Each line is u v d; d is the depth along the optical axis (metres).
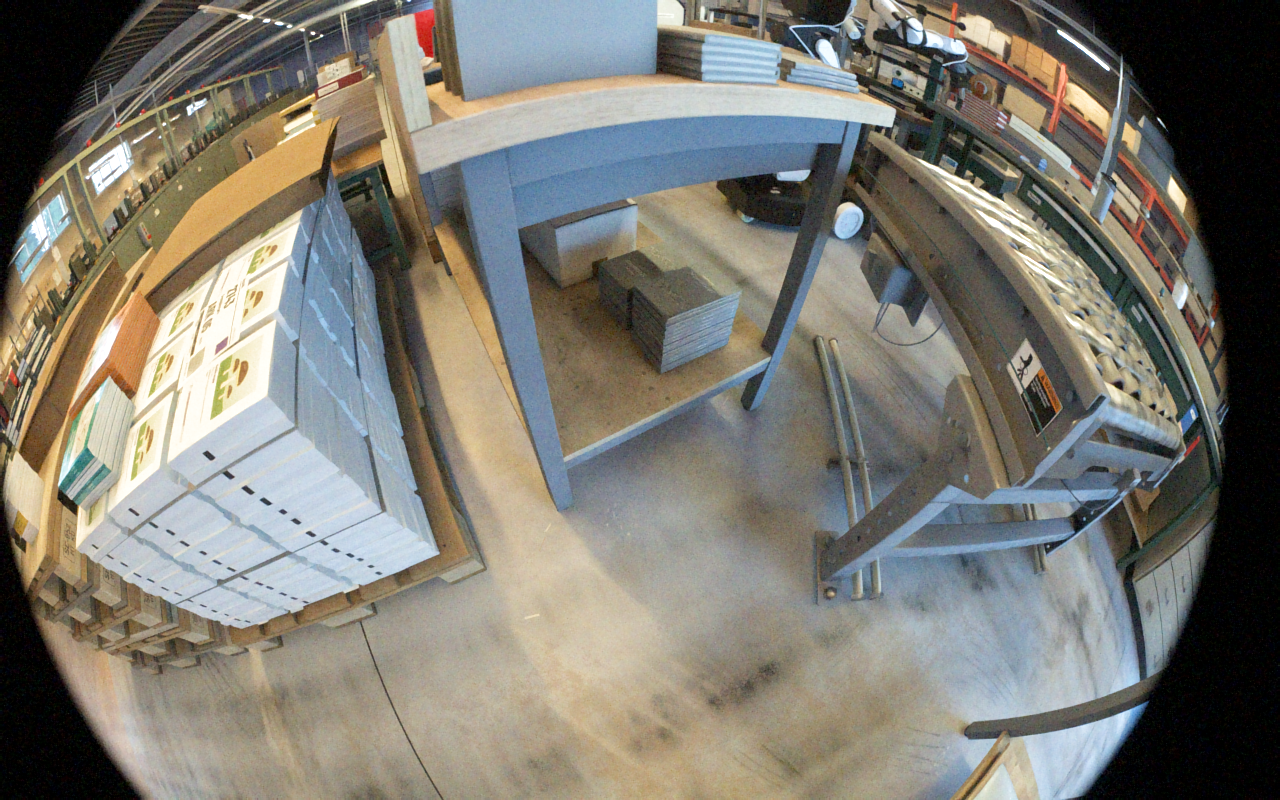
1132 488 0.245
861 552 0.695
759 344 0.986
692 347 0.915
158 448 0.287
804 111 0.386
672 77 0.328
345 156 1.289
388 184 2.032
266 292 0.448
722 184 1.810
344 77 1.043
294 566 0.557
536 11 0.239
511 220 0.389
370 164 1.164
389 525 0.626
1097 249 0.561
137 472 0.262
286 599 0.620
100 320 0.409
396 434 0.892
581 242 1.021
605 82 0.303
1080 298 0.390
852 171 1.794
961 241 0.513
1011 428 0.390
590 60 0.302
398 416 0.993
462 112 0.258
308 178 0.583
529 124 0.282
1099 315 0.358
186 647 0.512
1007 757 0.280
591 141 0.365
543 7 0.237
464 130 0.260
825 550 0.869
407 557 0.741
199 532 0.374
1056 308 0.276
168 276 0.456
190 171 1.971
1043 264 0.445
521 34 0.253
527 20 0.243
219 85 2.599
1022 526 0.657
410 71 0.199
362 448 0.614
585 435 0.842
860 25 1.060
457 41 0.233
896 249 0.707
